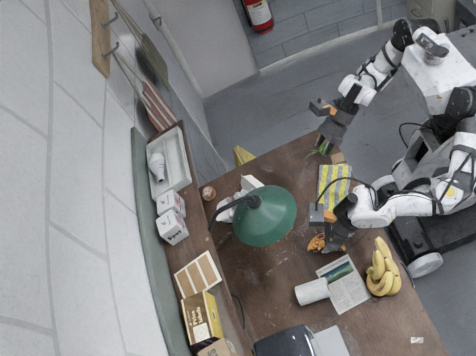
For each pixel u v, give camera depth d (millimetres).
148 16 1697
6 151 453
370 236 1463
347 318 1386
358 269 1431
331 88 2746
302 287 1348
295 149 1567
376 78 1478
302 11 2415
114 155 892
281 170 1541
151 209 1032
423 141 1706
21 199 457
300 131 2644
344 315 1389
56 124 601
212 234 1474
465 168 1173
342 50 2860
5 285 383
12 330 371
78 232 624
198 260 1021
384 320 1384
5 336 358
